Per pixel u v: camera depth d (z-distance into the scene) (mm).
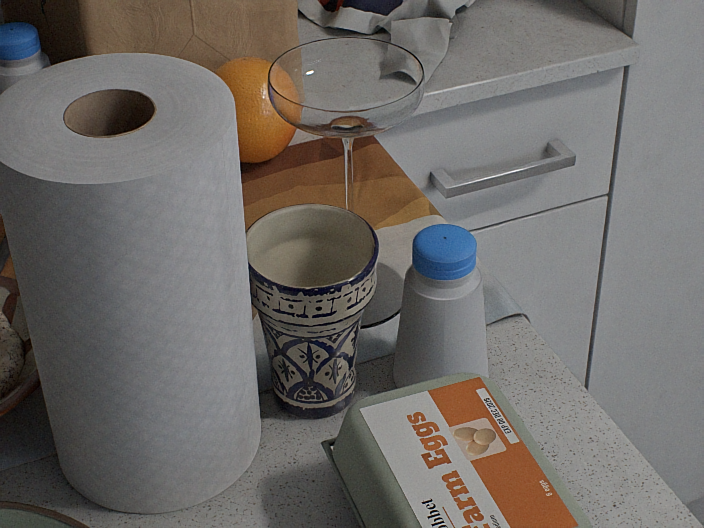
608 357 1431
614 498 704
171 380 642
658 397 1513
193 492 700
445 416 661
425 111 1099
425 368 753
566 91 1179
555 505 609
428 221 923
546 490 617
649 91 1222
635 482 714
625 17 1177
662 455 1587
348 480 665
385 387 784
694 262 1397
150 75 636
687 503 1770
